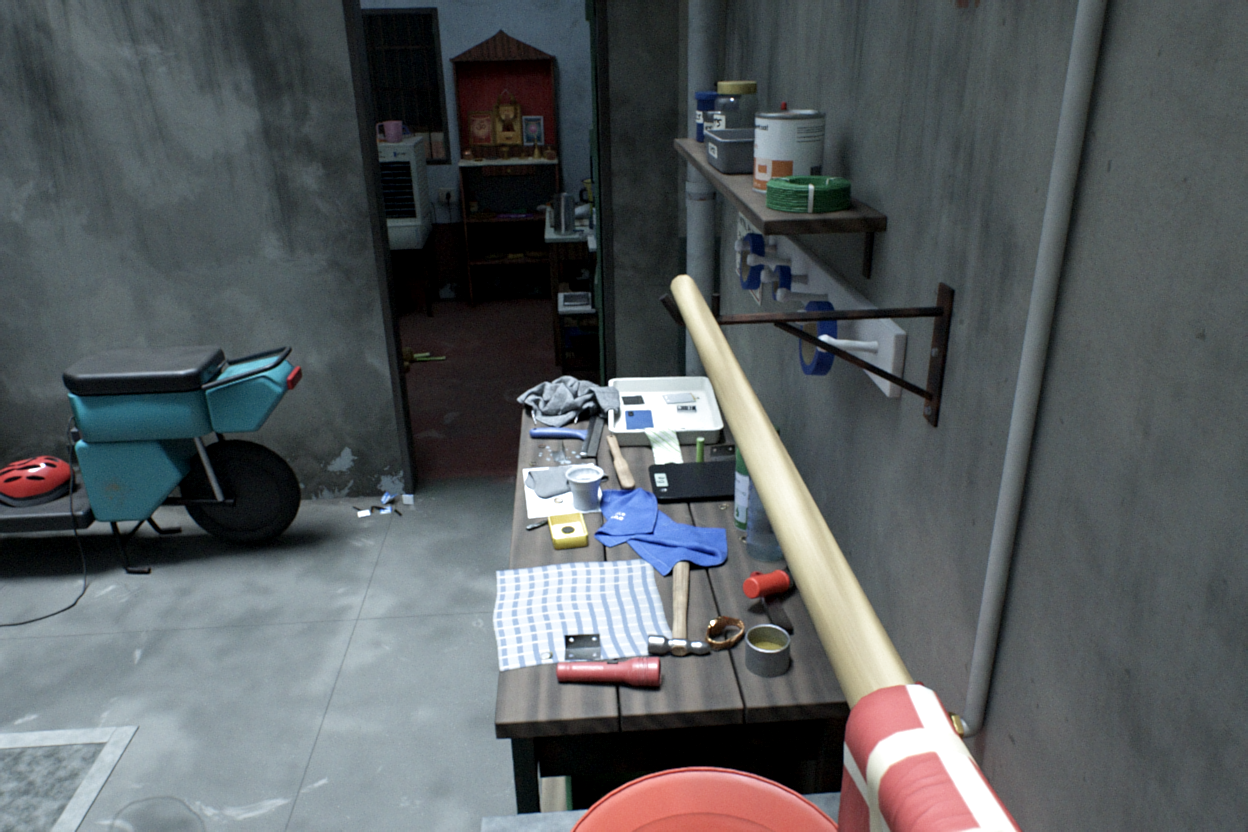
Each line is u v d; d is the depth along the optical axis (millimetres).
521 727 1376
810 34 1564
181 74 3126
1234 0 583
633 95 3254
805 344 1404
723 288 2559
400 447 3724
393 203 5915
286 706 2622
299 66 3142
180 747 2477
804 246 1651
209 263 3384
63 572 3309
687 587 1658
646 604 1641
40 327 3434
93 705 2641
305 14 3080
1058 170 761
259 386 3074
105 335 3463
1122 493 727
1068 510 808
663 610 1626
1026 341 824
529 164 6054
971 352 990
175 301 3431
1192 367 638
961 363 1017
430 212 6360
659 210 3422
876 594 1347
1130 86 693
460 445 4268
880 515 1313
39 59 3078
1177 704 671
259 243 3368
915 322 1147
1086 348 769
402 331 5935
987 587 927
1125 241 708
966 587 1030
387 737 2498
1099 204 741
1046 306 803
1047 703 860
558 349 5215
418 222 5943
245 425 3126
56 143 3185
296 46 3117
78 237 3315
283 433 3669
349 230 3372
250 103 3178
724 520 1920
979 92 944
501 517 3624
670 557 1756
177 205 3295
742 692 1425
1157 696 694
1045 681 862
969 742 1041
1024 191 861
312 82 3165
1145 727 710
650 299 3555
